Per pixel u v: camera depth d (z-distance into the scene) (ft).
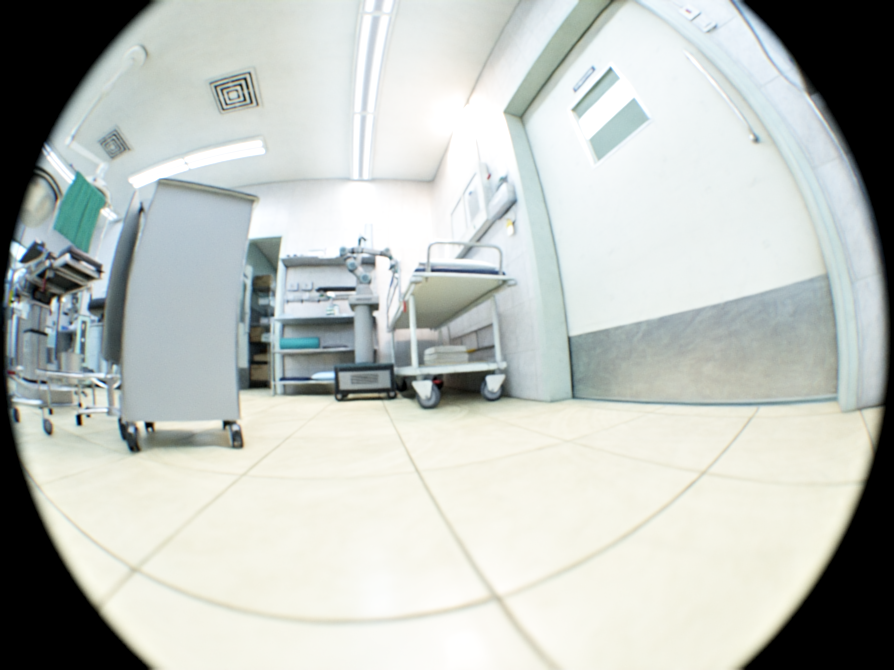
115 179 4.590
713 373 2.213
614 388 3.866
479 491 1.508
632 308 3.506
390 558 0.861
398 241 11.793
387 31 4.330
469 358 8.714
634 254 3.368
